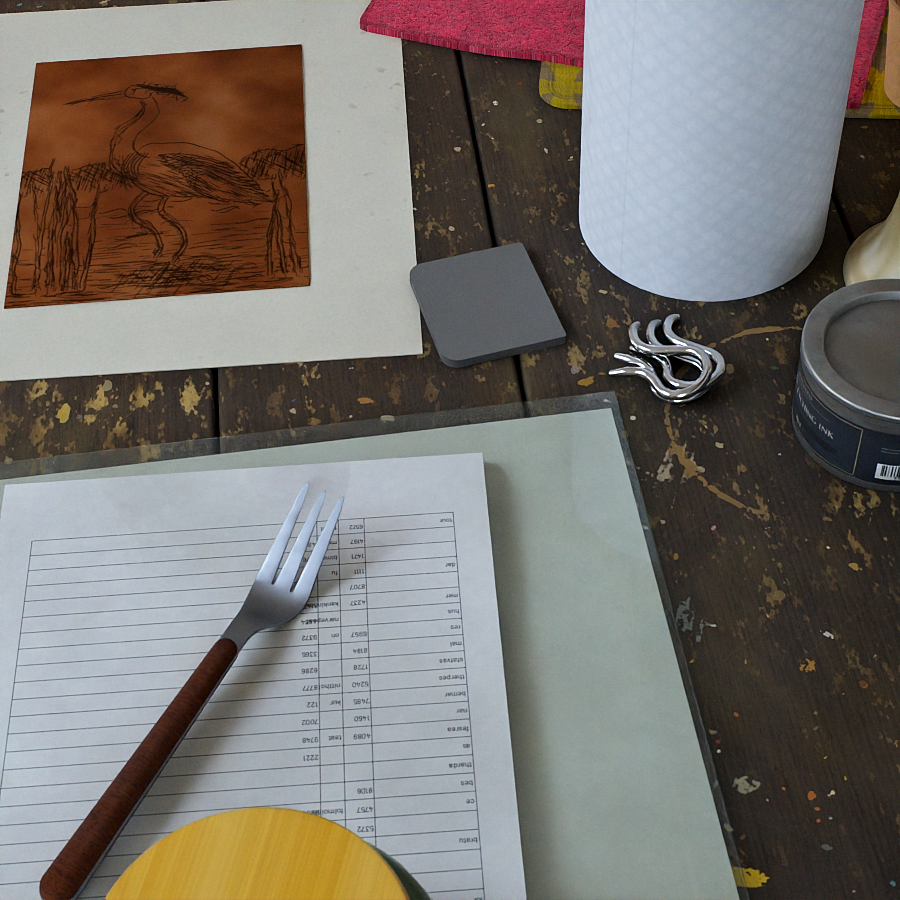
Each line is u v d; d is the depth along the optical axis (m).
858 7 0.758
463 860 0.639
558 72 0.965
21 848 0.648
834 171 0.838
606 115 0.799
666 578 0.736
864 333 0.764
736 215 0.805
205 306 0.854
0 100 0.968
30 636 0.712
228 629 0.696
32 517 0.754
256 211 0.898
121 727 0.682
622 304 0.846
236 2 1.023
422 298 0.845
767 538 0.748
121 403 0.813
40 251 0.882
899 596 0.726
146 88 0.969
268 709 0.685
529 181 0.909
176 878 0.526
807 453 0.779
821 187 0.823
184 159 0.927
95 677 0.698
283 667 0.698
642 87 0.767
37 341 0.841
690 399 0.798
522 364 0.823
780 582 0.733
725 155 0.778
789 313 0.839
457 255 0.873
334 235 0.885
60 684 0.696
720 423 0.793
